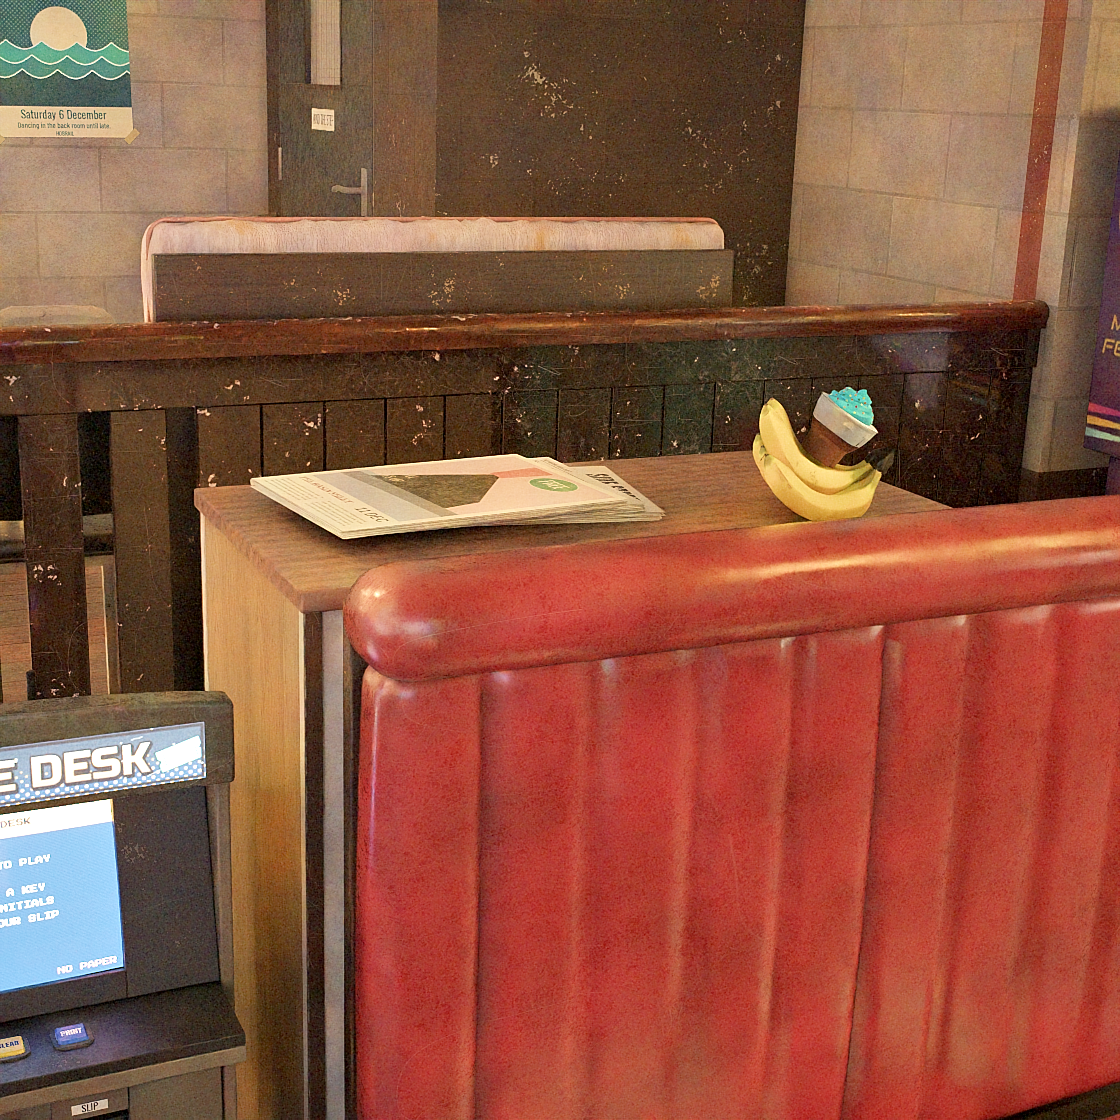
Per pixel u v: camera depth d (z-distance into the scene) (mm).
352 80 4612
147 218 5341
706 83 4355
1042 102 3637
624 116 4280
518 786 1829
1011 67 3717
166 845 1855
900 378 3585
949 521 2036
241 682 2238
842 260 4369
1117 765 2241
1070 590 2087
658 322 3261
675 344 3312
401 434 3122
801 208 4521
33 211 5187
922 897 2127
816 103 4414
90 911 1831
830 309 3440
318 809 1994
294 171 5192
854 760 2021
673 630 1839
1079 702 2163
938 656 2041
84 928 1830
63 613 2936
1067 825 2210
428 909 1822
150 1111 1893
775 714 1953
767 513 2338
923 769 2072
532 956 1895
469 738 1789
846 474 2306
